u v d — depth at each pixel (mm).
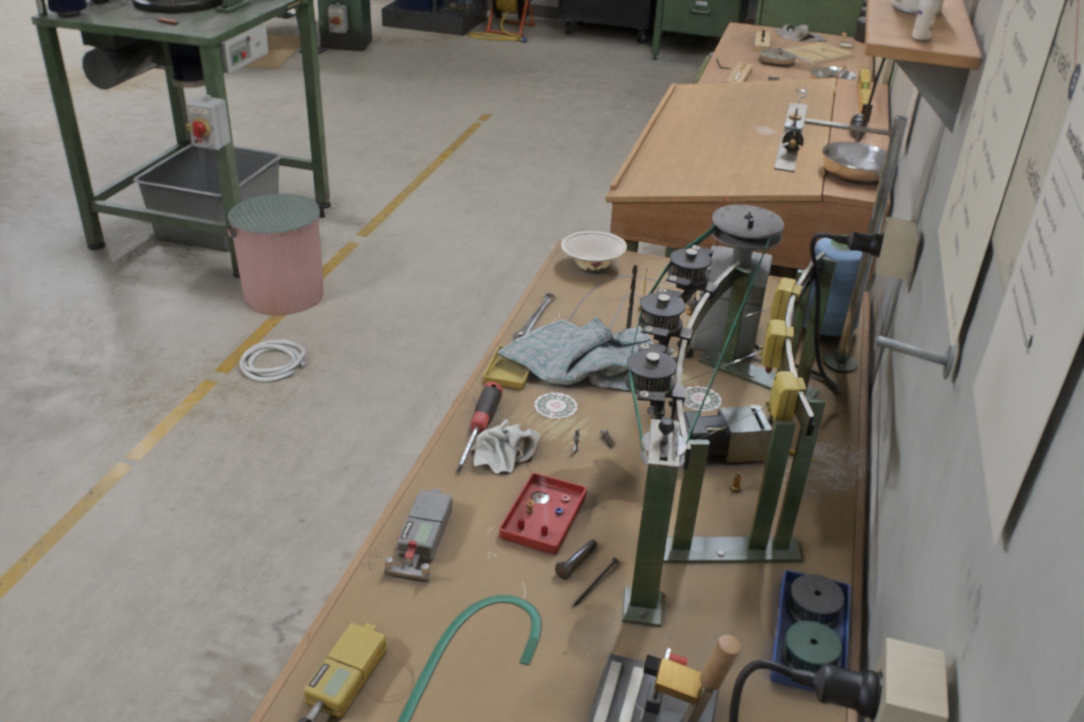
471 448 1463
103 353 3181
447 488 1385
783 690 1117
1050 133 754
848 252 1672
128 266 3675
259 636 2242
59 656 2166
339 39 6068
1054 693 532
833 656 1116
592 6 6377
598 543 1306
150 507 2584
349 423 2926
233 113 5091
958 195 1112
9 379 3038
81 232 3894
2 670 2126
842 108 2333
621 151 4856
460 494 1376
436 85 5597
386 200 4259
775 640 1155
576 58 6157
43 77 5478
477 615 1192
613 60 6155
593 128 5112
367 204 4217
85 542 2465
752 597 1235
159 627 2249
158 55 3629
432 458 1439
